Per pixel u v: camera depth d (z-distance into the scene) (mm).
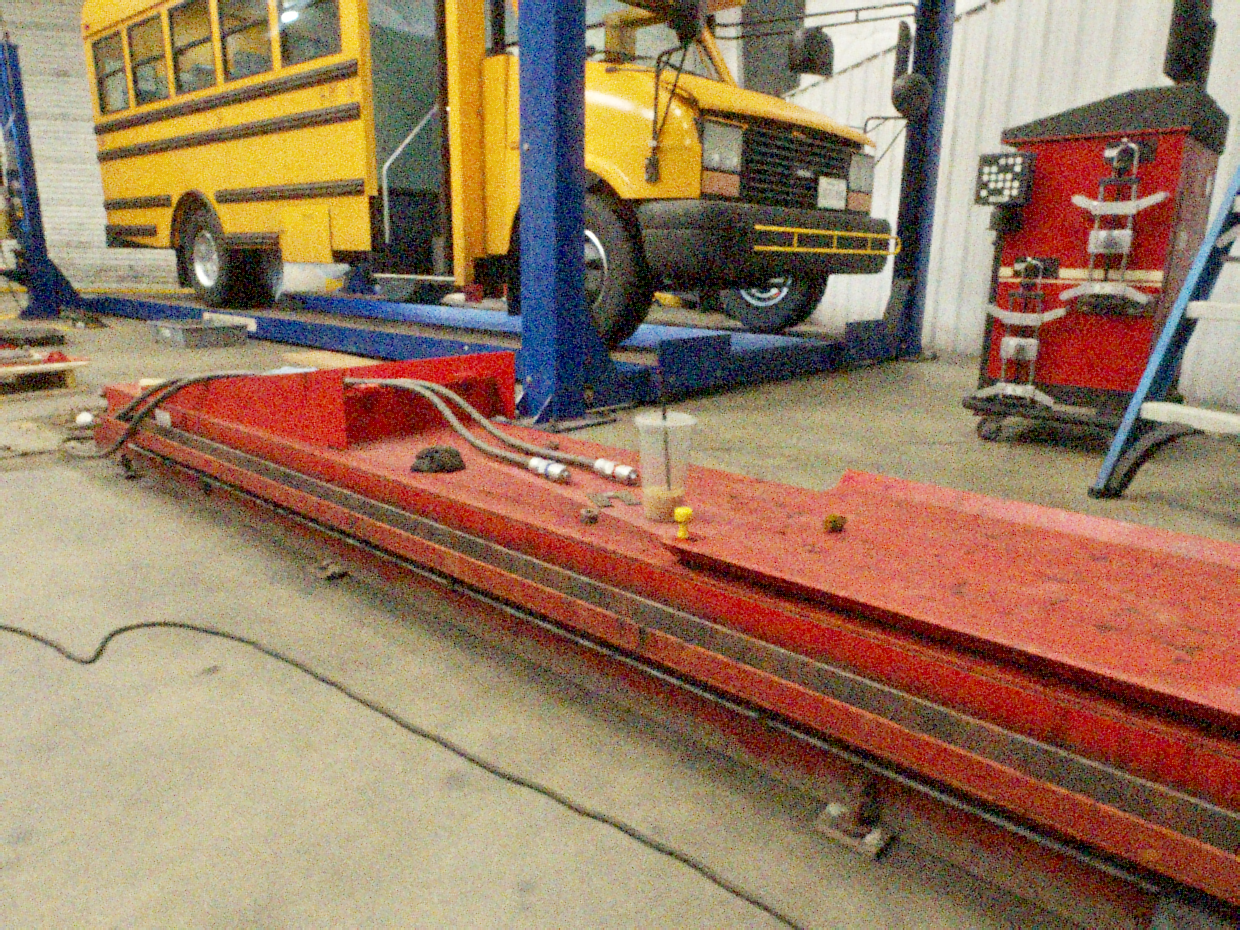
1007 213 2917
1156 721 753
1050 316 2887
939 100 5397
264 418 1887
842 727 895
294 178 5476
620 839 970
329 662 1375
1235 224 2310
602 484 1500
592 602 1185
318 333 5593
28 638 1439
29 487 2336
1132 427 2418
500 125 4325
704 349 3927
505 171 4358
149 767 1088
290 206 5568
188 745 1138
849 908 873
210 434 2022
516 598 1234
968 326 6155
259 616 1542
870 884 908
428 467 1551
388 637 1468
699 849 956
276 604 1596
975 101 5989
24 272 7570
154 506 2186
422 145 5259
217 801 1024
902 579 1040
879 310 7422
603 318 4086
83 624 1496
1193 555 1132
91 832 965
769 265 4041
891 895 892
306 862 924
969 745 846
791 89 9444
